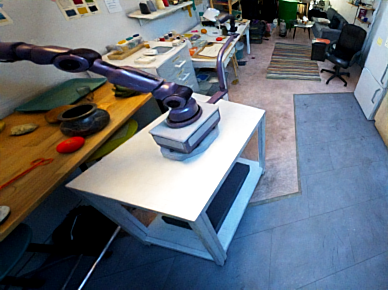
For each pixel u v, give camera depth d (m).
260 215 1.204
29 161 0.618
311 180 1.471
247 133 0.902
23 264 0.814
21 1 0.761
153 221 0.996
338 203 1.359
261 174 1.422
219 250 0.874
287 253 1.069
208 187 0.665
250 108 1.057
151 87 0.603
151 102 1.241
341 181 1.511
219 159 0.763
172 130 0.682
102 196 0.588
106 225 0.947
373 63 2.147
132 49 1.175
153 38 1.553
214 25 2.369
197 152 0.757
